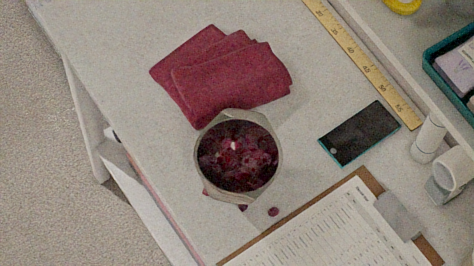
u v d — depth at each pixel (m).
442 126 1.464
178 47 1.675
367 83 1.662
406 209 1.525
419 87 1.174
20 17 2.592
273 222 1.528
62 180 2.362
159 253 2.282
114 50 1.671
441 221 1.541
